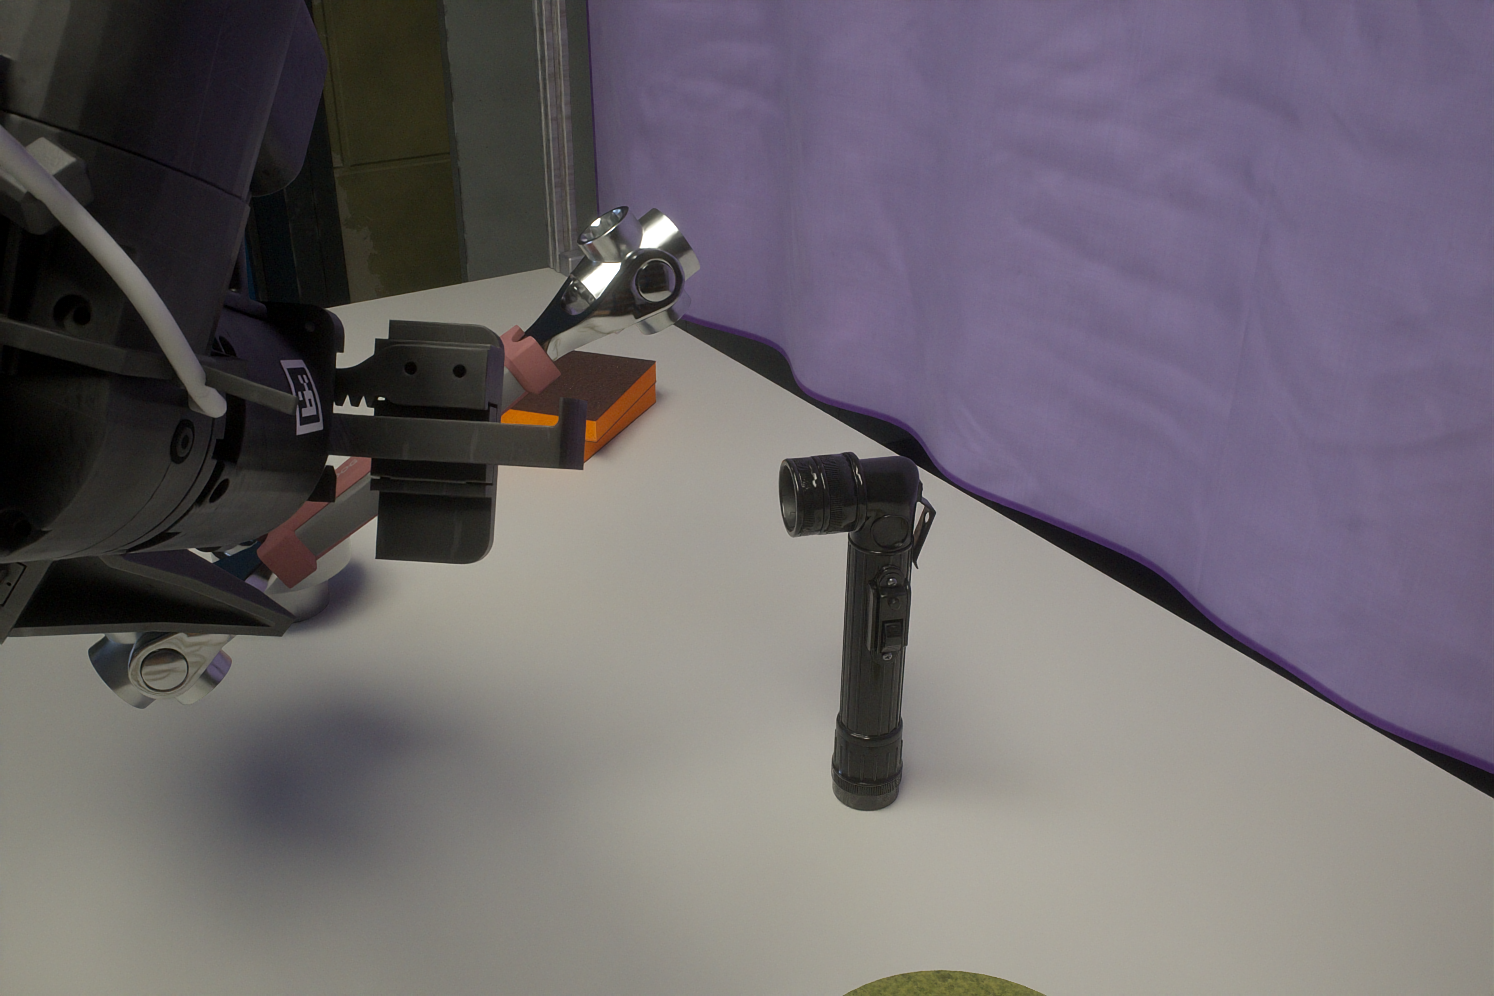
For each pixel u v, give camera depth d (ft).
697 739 1.894
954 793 1.799
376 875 1.652
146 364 0.735
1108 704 1.977
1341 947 1.567
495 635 2.119
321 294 6.293
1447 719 1.864
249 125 0.781
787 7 2.799
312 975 1.513
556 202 3.593
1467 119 1.627
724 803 1.776
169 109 0.724
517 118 5.853
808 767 1.843
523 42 5.728
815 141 2.722
